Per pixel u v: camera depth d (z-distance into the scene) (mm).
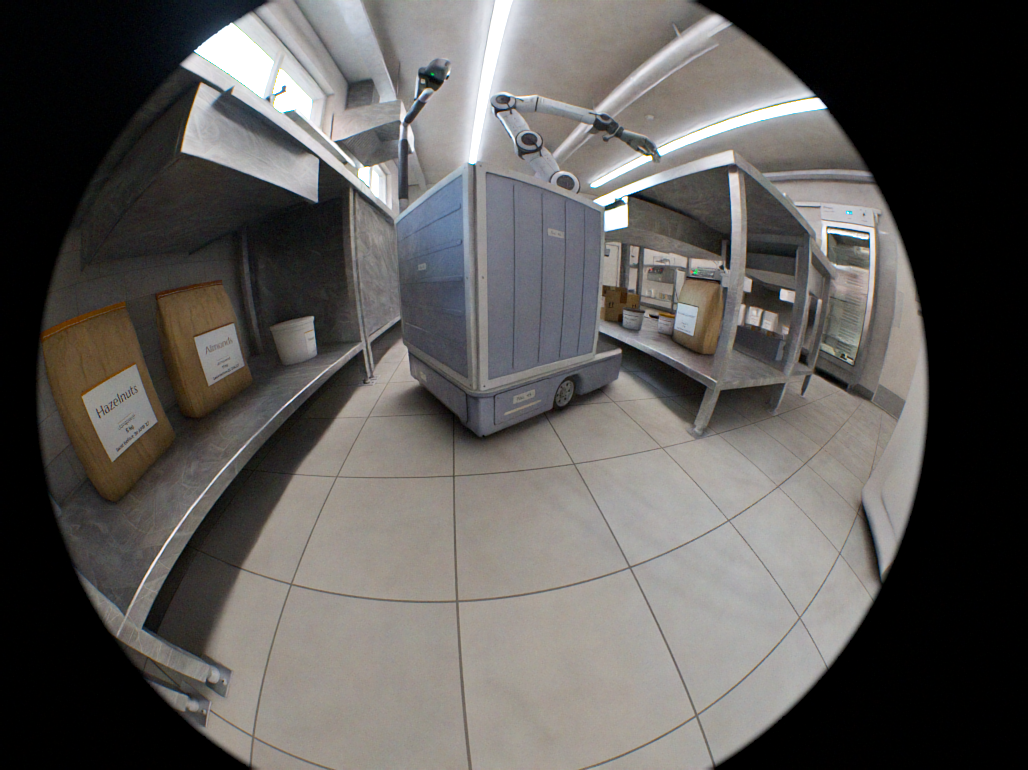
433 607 297
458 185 421
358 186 729
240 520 375
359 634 237
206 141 107
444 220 502
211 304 420
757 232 638
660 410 821
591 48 706
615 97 1182
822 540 173
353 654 205
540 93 1530
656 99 1121
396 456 641
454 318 576
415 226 642
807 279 430
